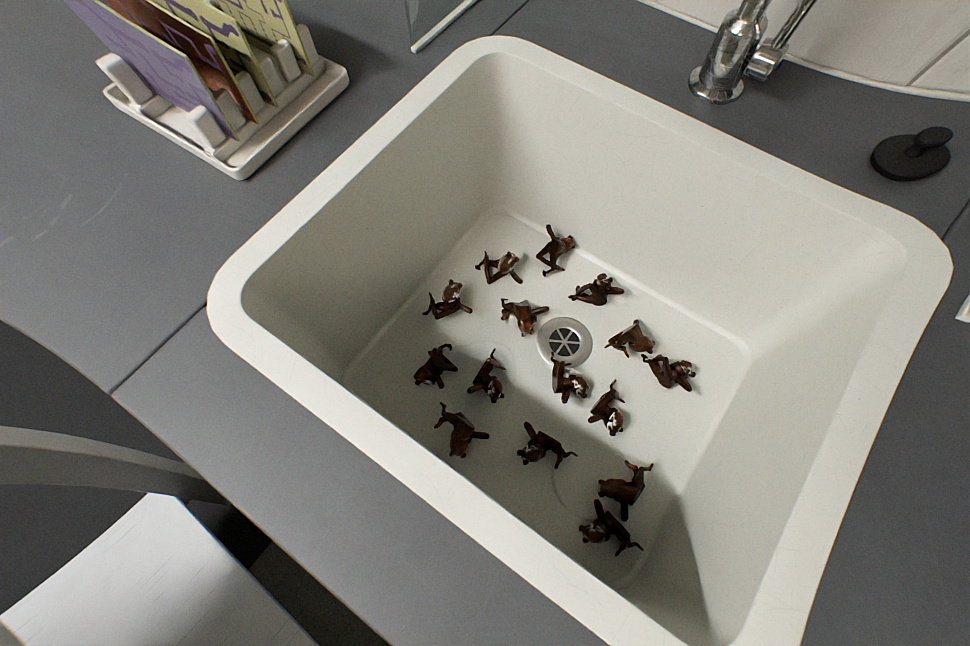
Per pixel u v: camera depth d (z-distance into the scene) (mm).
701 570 385
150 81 439
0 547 1157
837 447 336
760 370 552
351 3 537
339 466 337
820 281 478
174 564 914
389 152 459
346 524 322
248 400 356
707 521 432
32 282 397
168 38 408
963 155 439
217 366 367
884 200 424
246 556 1129
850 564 311
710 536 408
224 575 905
